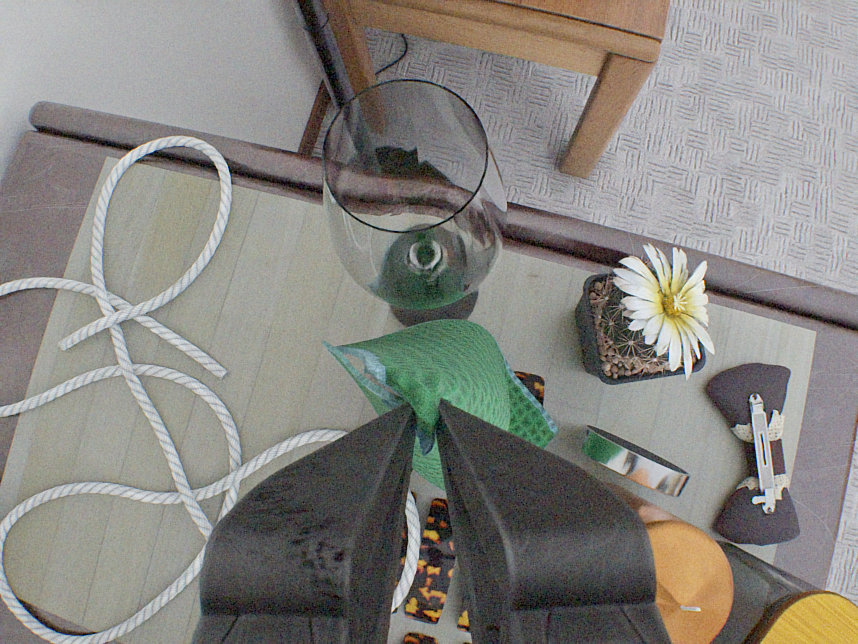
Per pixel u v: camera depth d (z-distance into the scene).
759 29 1.254
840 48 1.240
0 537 0.383
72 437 0.400
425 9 0.785
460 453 0.101
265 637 0.063
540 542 0.068
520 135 1.230
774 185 1.191
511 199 1.207
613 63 0.794
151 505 0.390
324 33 0.606
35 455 0.399
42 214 0.430
